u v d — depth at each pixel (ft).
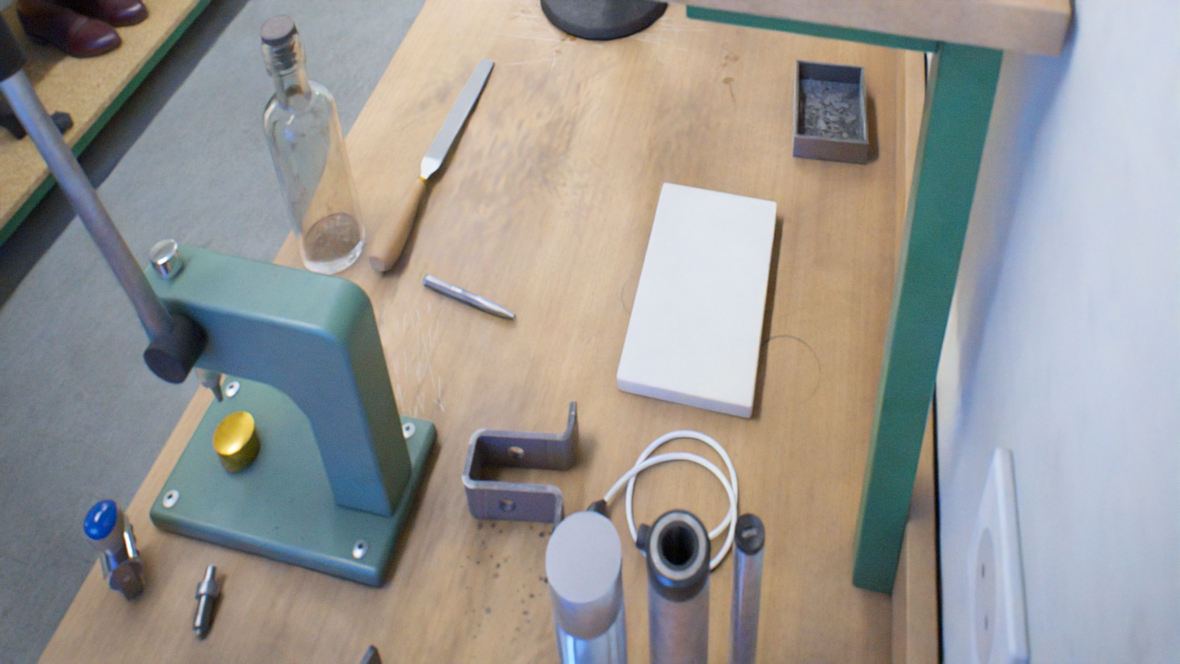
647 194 3.195
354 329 2.076
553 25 3.854
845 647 2.194
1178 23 0.970
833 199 3.166
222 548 2.378
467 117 3.476
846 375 2.696
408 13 8.962
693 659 1.849
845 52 3.706
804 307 2.862
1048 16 1.344
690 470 2.503
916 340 1.823
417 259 3.014
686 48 3.737
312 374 2.110
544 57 3.711
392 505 2.353
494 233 3.085
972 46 1.474
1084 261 1.223
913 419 1.938
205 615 2.235
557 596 1.666
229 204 7.289
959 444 2.001
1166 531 0.885
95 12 7.931
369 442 2.205
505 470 2.511
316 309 2.062
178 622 2.256
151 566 2.349
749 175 3.249
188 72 8.404
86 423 5.999
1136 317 1.015
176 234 7.085
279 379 2.151
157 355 2.048
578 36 3.785
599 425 2.598
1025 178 1.606
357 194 3.215
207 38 8.743
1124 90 1.124
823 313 2.846
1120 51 1.153
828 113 3.429
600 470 2.507
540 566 2.334
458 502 2.451
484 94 3.564
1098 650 1.039
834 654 2.184
